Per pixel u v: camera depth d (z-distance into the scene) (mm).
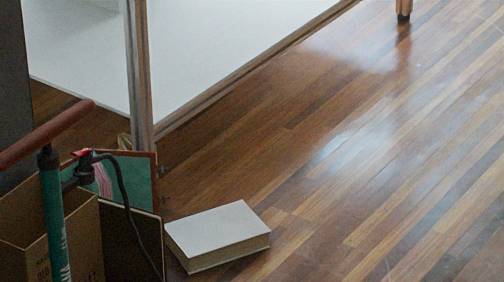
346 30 4017
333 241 3116
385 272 3015
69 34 3518
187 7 3647
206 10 3630
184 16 3601
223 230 3069
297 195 3277
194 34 3512
